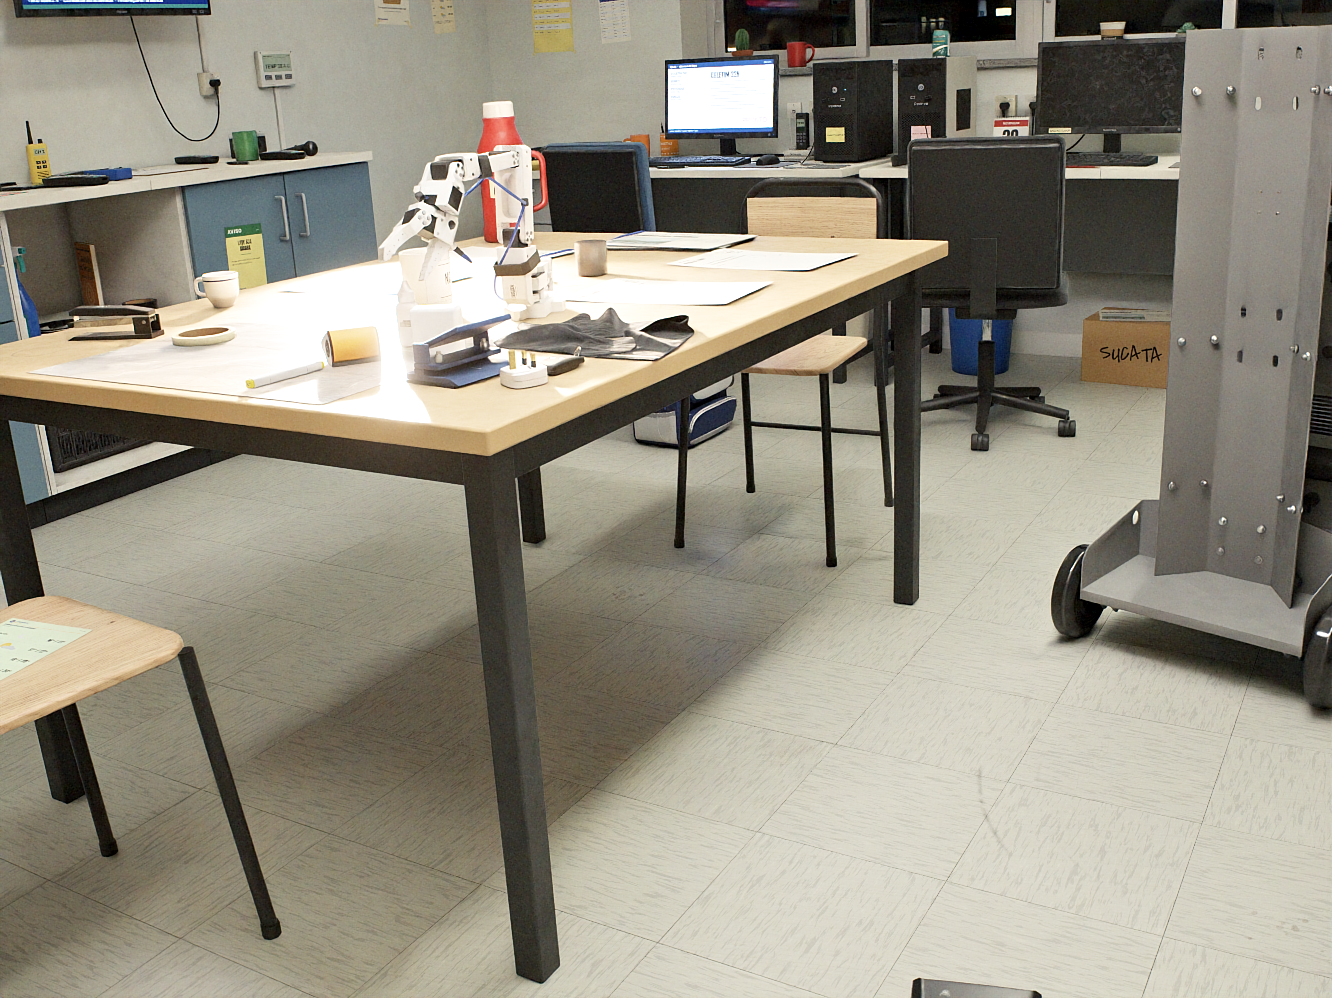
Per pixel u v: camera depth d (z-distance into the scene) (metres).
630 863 1.934
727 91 5.072
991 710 2.326
